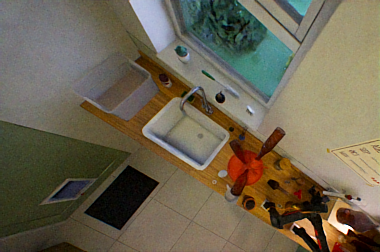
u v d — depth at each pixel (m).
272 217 0.874
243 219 2.071
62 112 0.922
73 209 1.526
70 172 1.249
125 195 1.705
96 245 1.584
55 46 0.730
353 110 0.505
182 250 1.812
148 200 1.769
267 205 1.190
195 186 1.939
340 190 1.231
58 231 1.511
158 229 1.764
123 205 1.689
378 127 0.507
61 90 0.853
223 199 2.023
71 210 1.511
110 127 1.282
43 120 0.868
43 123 0.876
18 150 0.873
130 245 1.669
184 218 1.858
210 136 1.445
